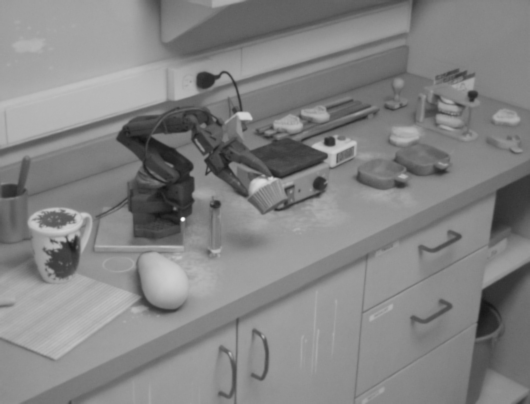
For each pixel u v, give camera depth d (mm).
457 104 2438
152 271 1694
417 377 2340
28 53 1993
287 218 2036
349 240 1961
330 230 1995
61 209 1781
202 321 1708
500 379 2917
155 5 2179
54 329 1644
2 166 2031
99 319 1674
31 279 1782
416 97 2695
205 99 2379
